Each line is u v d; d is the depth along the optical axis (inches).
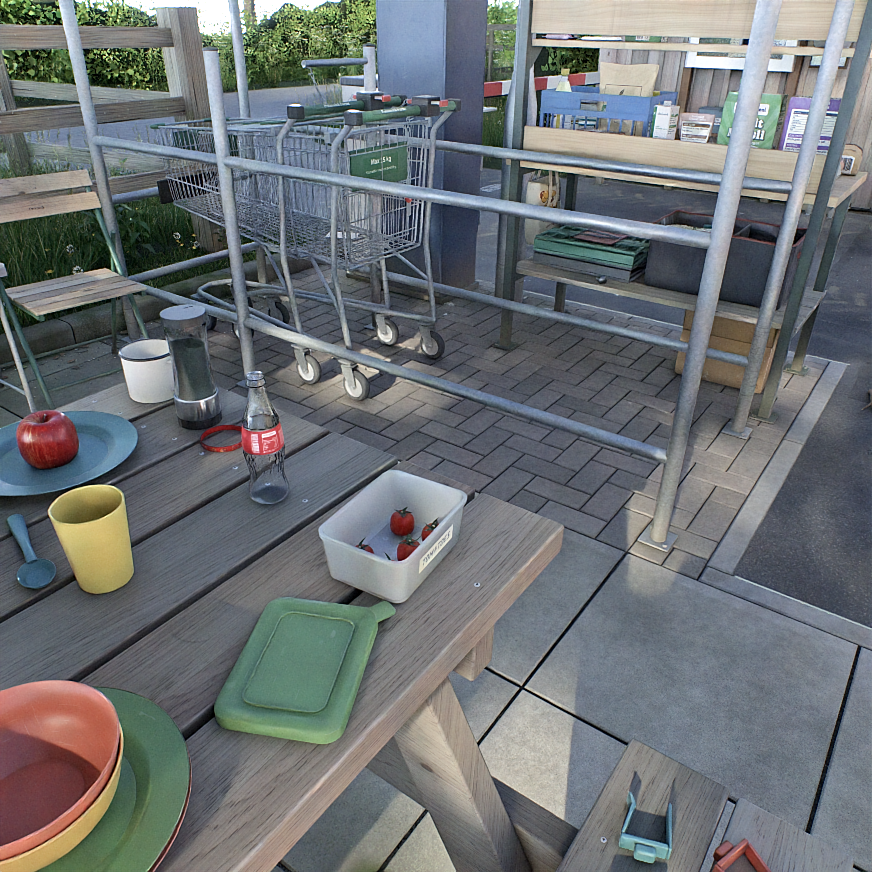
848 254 188.30
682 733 60.53
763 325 96.64
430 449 99.92
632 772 37.41
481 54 137.28
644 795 36.30
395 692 26.91
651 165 97.64
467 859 37.16
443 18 126.31
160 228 176.25
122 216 170.67
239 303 109.22
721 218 64.54
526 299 154.46
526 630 70.46
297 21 625.36
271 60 604.81
